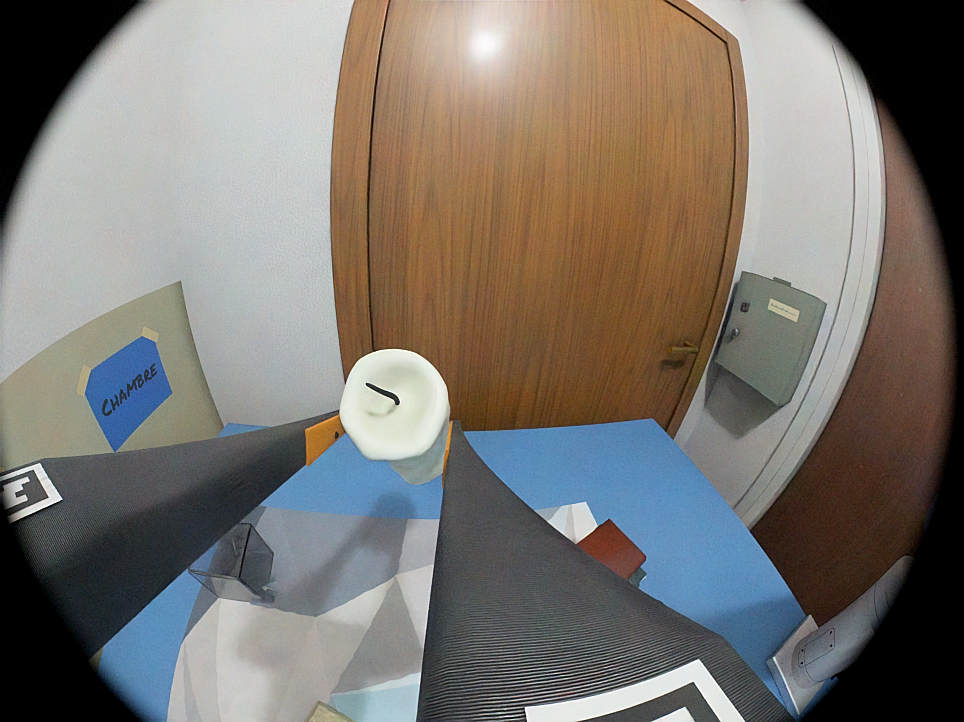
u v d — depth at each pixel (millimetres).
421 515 394
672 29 292
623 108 412
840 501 308
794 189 399
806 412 443
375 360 114
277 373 584
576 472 488
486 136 429
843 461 333
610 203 508
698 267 596
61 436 128
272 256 475
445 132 417
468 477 64
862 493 238
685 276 603
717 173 483
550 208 503
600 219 522
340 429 113
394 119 393
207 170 360
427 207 476
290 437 76
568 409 727
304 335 557
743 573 248
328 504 388
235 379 572
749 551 279
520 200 490
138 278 312
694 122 421
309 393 618
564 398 709
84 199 132
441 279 539
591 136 441
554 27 319
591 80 382
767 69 273
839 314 336
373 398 113
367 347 570
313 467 450
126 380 295
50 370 117
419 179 451
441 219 489
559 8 292
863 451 269
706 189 502
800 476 479
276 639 186
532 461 513
